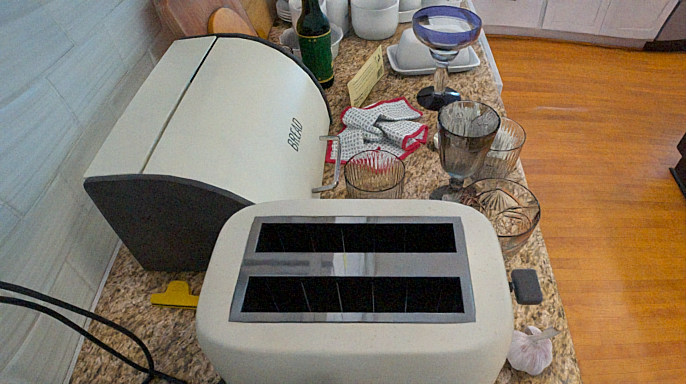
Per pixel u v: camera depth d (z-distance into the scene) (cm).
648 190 191.1
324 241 36.8
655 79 255.9
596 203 185.8
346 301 34.6
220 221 46.2
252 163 47.9
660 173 198.6
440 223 34.5
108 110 53.9
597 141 212.7
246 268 31.9
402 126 70.3
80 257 49.3
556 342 48.2
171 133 45.8
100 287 53.3
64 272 46.1
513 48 272.9
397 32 94.9
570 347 48.0
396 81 82.0
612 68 261.7
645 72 261.1
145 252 51.3
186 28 62.4
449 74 83.4
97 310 51.5
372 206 35.8
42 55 42.8
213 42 60.8
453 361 28.4
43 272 42.6
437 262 32.0
